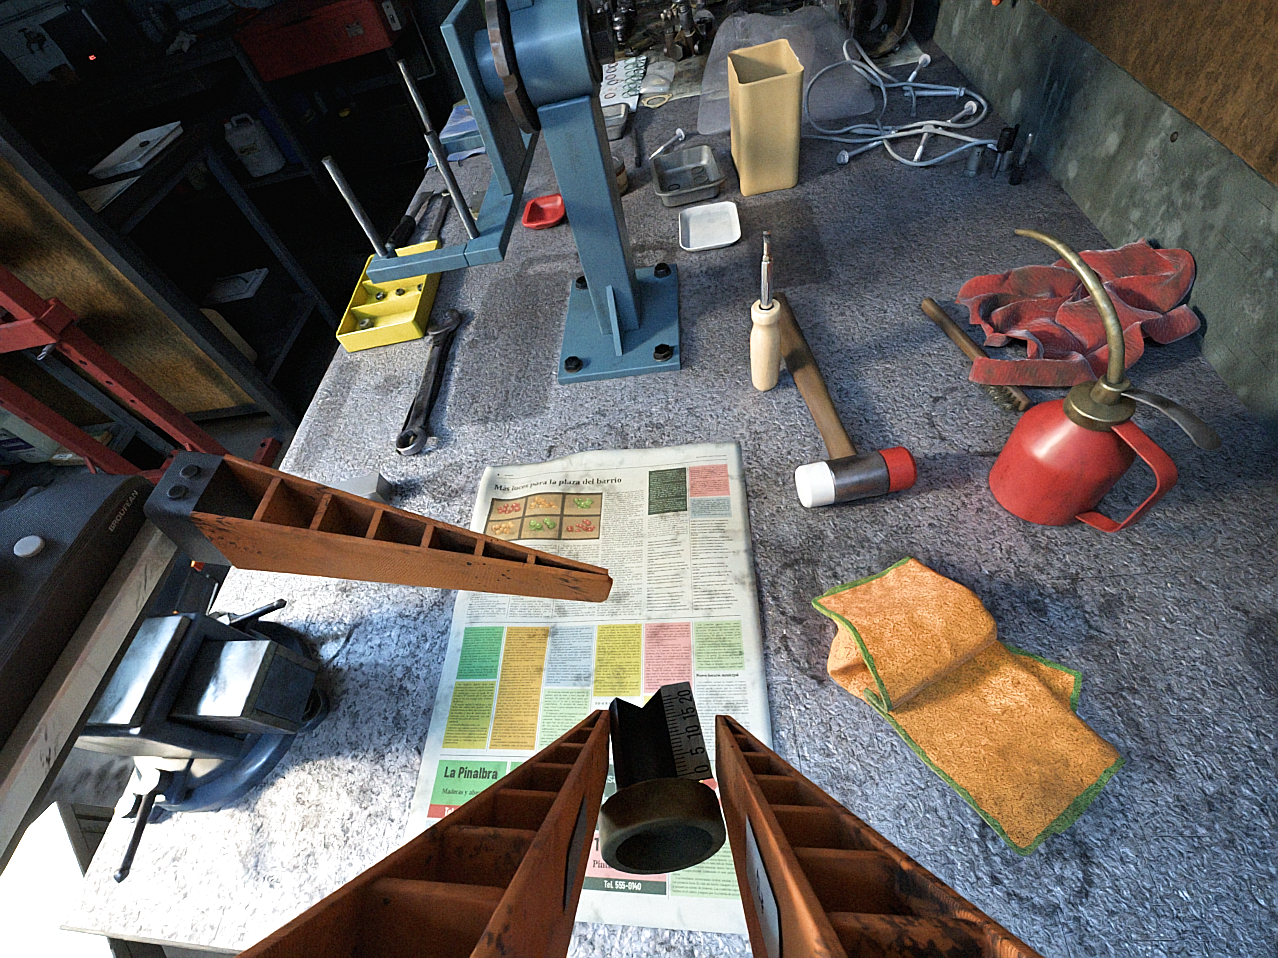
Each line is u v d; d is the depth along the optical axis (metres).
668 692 0.144
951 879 0.334
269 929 0.396
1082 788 0.335
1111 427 0.371
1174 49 0.481
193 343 1.825
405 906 0.054
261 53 2.844
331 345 2.495
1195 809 0.327
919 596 0.400
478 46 0.457
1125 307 0.508
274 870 0.419
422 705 0.472
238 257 3.289
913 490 0.490
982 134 0.791
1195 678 0.365
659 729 0.151
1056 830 0.328
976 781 0.344
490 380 0.702
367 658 0.509
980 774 0.346
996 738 0.359
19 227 1.490
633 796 0.119
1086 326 0.514
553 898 0.070
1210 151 0.476
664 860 0.129
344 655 0.516
